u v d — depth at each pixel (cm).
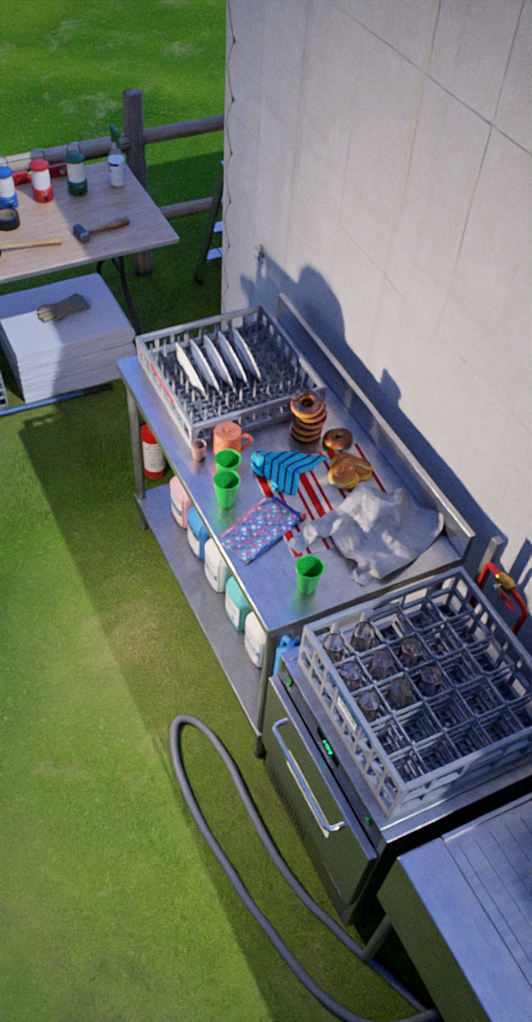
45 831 292.6
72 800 299.5
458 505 265.3
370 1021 257.3
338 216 276.3
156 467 385.1
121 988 263.6
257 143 310.3
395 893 209.8
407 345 262.1
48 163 415.9
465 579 232.9
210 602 327.5
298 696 234.8
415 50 214.9
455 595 240.8
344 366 305.7
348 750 221.1
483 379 233.1
